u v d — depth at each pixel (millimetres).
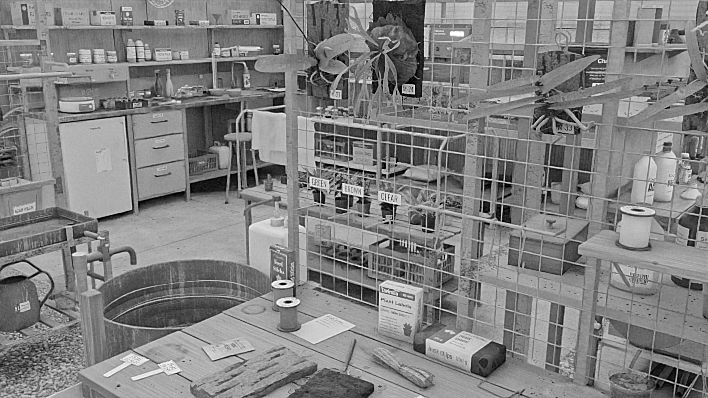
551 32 1836
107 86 6009
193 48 6721
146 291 2386
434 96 6200
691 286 1605
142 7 6212
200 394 1444
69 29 5723
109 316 2257
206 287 2463
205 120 6850
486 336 3616
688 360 2938
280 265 1953
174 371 1552
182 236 5191
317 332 1749
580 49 1571
